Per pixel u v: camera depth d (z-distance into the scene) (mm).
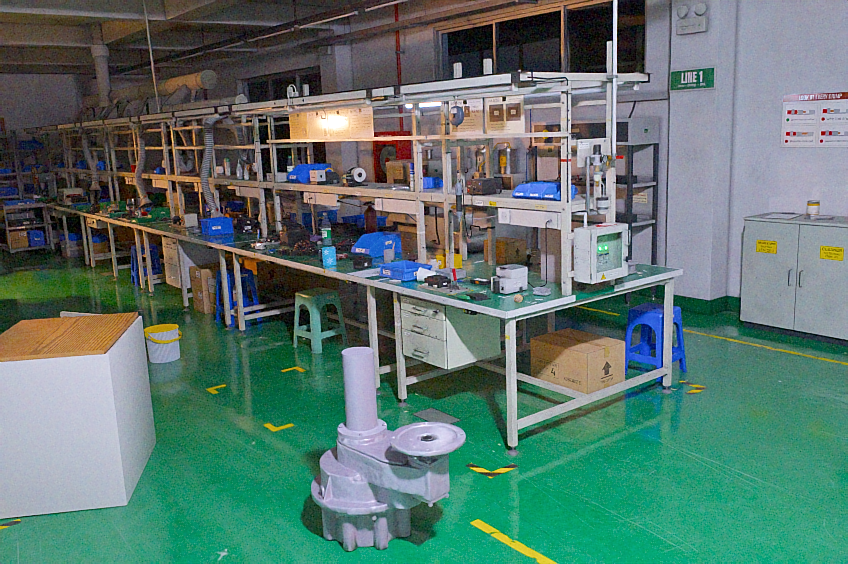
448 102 4756
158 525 3485
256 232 7296
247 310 7048
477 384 5202
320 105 5285
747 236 6144
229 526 3449
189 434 4536
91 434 3590
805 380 5020
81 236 11680
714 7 6272
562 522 3365
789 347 5738
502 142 8646
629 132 6913
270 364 5846
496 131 4391
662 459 3945
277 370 5691
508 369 3990
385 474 3041
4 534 3463
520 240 5209
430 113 5459
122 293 8782
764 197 6461
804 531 3215
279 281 8382
